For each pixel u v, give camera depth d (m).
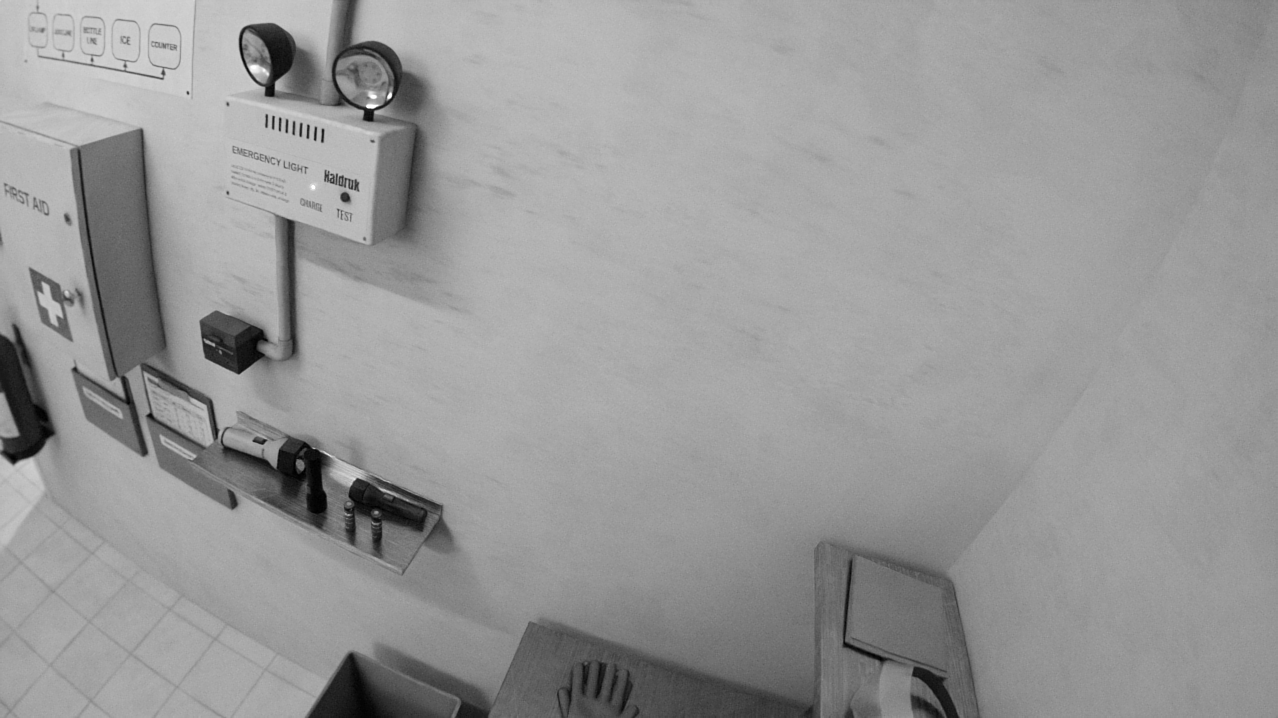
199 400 1.089
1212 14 0.430
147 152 0.838
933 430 0.762
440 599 1.205
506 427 0.924
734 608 1.010
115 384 1.161
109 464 1.378
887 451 0.793
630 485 0.923
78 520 1.685
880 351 0.728
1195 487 0.444
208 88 0.757
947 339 0.699
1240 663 0.315
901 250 0.663
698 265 0.732
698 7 0.589
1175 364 0.521
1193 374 0.489
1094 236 0.592
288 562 1.309
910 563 0.878
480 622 1.211
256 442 1.006
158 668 1.420
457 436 0.958
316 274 0.871
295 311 0.918
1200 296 0.501
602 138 0.683
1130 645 0.453
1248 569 0.346
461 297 0.830
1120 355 0.625
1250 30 0.419
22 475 1.710
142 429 1.229
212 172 0.827
